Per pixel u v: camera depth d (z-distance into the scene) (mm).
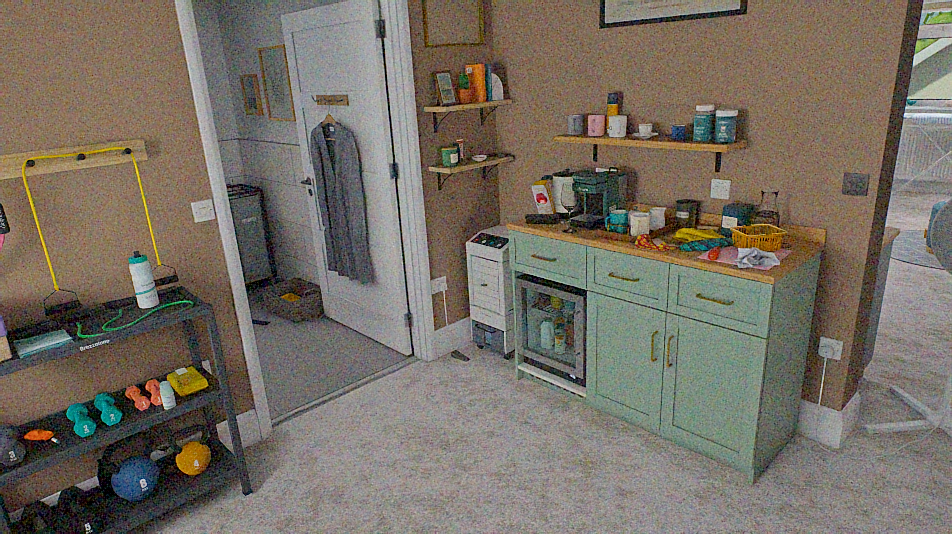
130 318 2169
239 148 4927
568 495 2397
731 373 2318
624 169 3014
